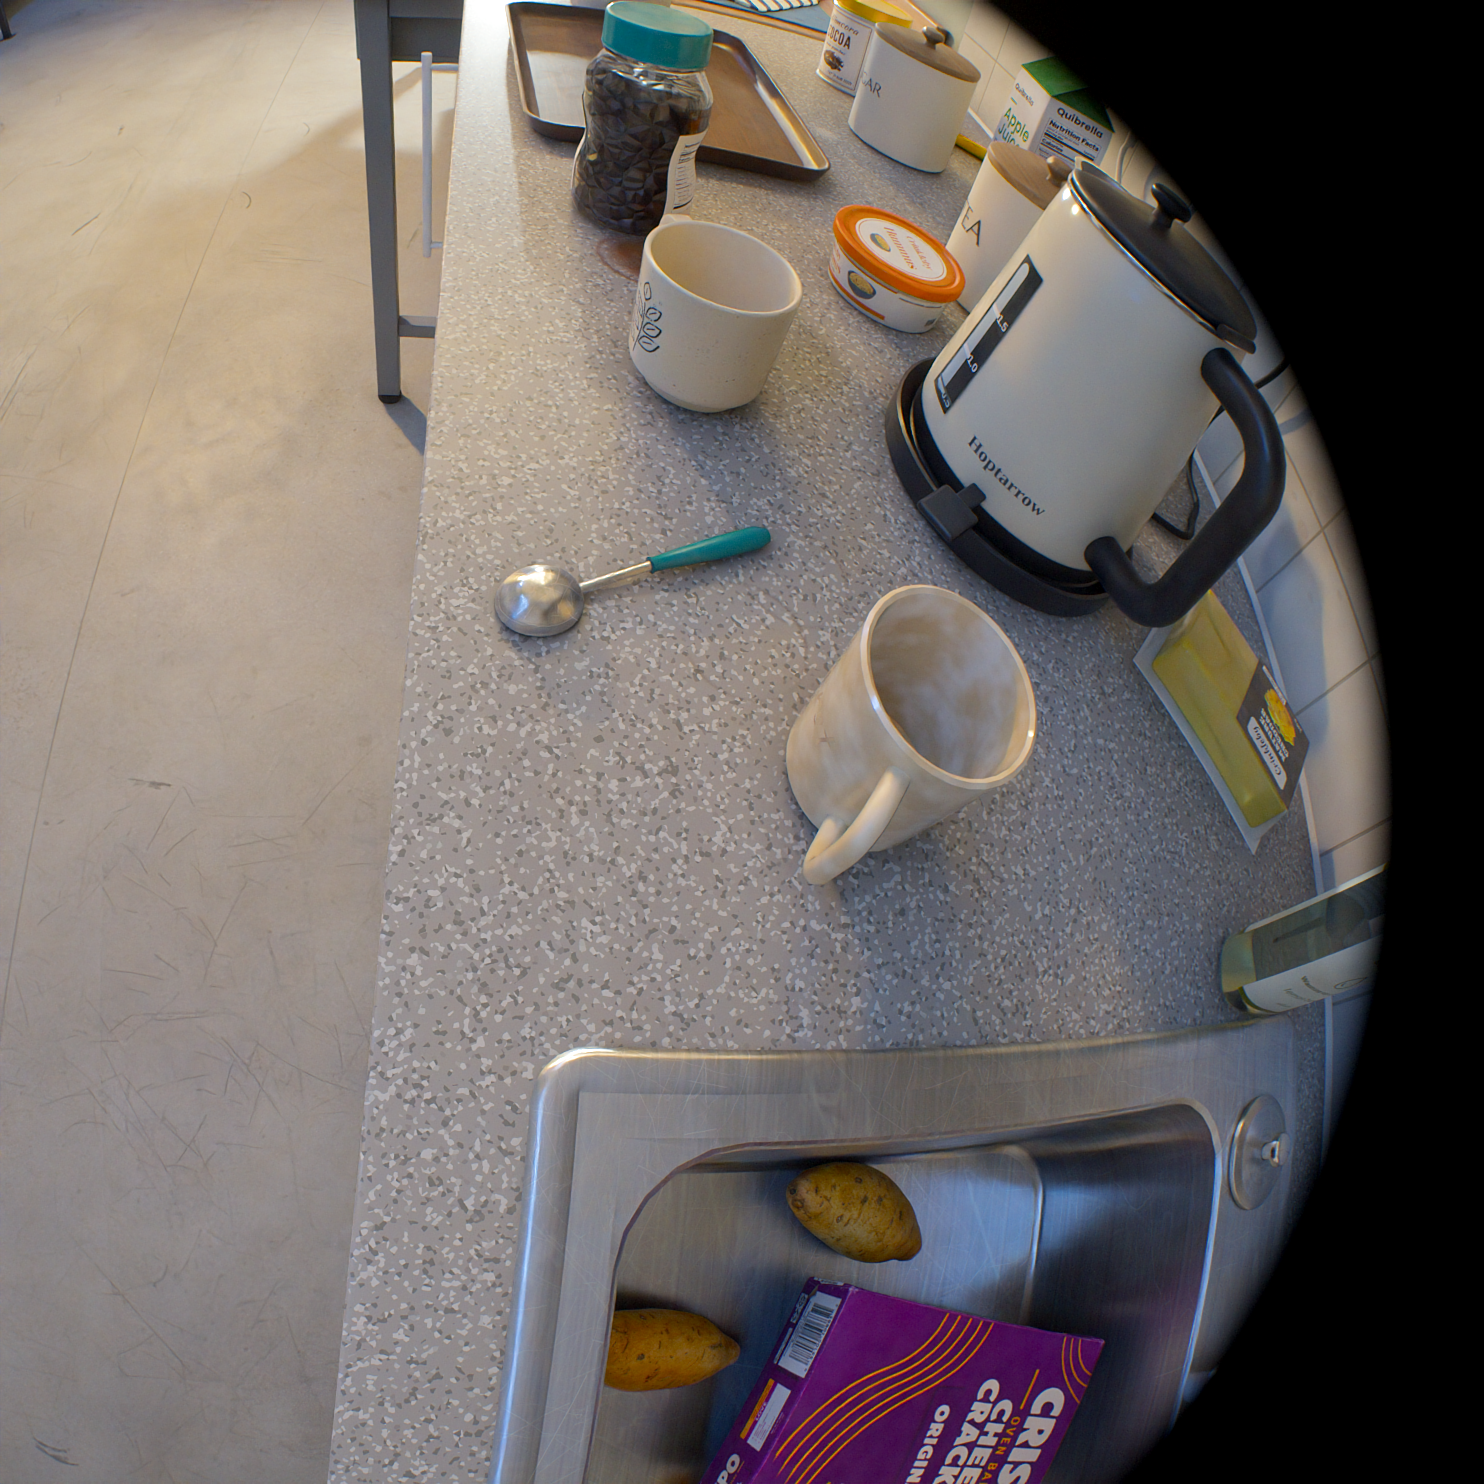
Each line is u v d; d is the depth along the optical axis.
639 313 0.400
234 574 1.472
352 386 1.609
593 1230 0.310
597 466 0.424
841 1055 0.325
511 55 0.603
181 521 1.513
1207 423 0.259
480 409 0.438
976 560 0.394
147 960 1.267
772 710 0.379
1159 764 0.364
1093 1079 0.312
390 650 1.416
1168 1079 0.306
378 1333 0.301
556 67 0.585
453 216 0.500
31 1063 1.220
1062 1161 0.426
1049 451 0.322
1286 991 0.266
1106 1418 0.293
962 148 0.590
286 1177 1.164
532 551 0.407
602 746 0.375
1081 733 0.371
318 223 1.807
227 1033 1.231
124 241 1.822
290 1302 1.104
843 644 0.389
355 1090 1.202
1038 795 0.361
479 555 0.407
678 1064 0.328
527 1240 0.309
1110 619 0.394
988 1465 0.295
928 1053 0.323
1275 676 0.381
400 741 0.378
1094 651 0.387
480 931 0.352
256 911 1.287
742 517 0.413
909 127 0.515
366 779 1.347
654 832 0.362
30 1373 1.061
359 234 1.785
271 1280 1.115
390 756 1.358
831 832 0.332
